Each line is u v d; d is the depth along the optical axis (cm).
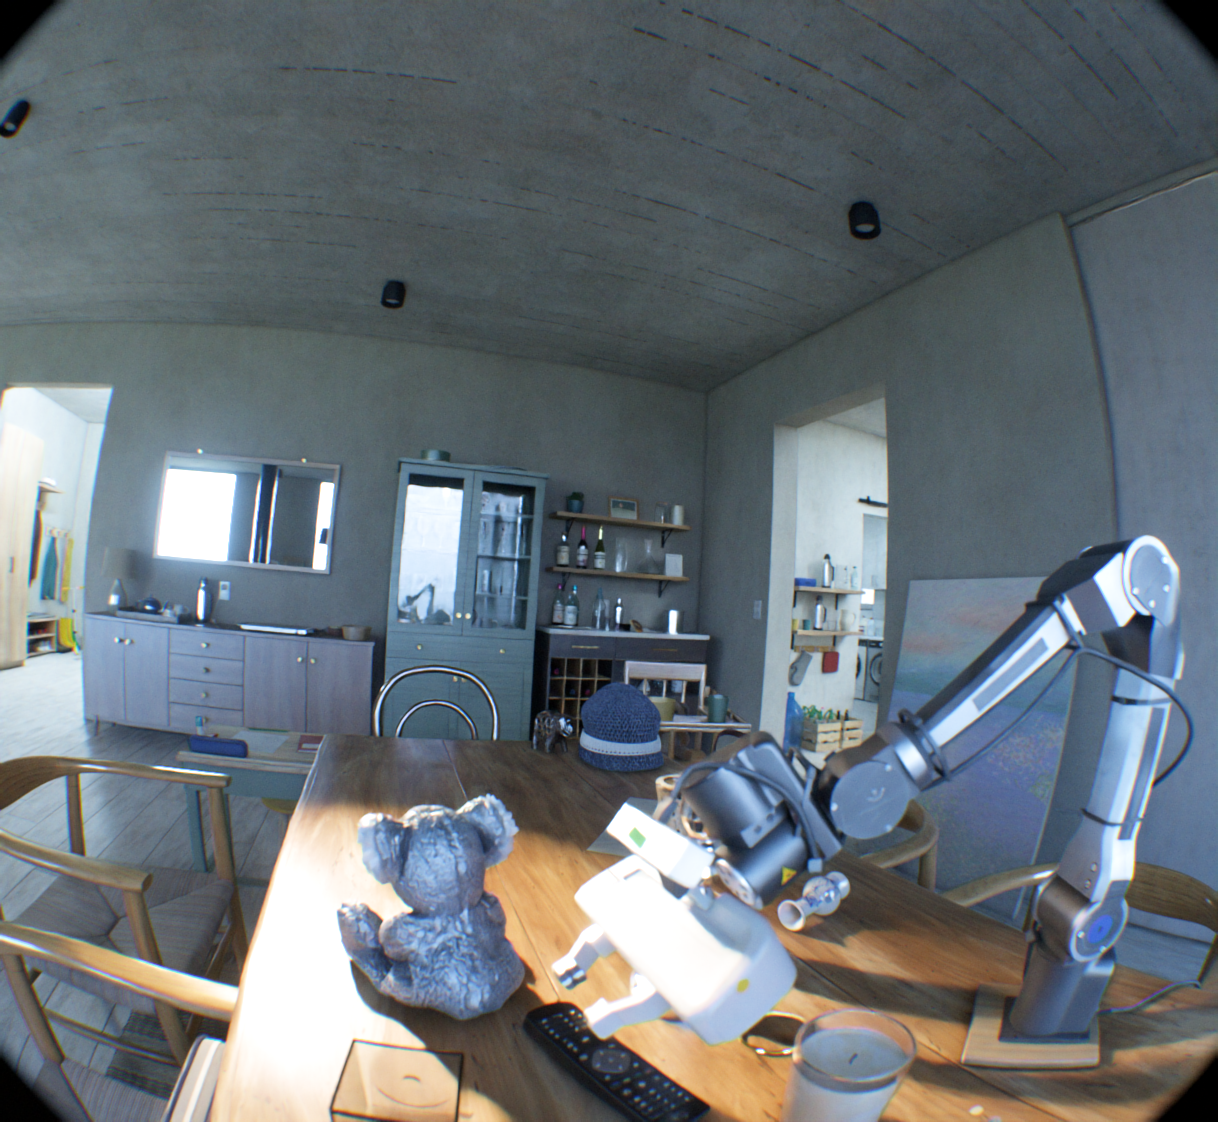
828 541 527.8
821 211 233.0
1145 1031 25.0
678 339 392.3
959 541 248.9
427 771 120.1
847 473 540.1
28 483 396.2
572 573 443.6
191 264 274.0
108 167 168.2
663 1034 42.7
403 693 363.6
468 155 211.0
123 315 321.9
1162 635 32.7
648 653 414.9
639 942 34.5
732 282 309.3
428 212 252.5
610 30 143.1
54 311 289.6
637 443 467.1
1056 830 178.5
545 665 398.4
